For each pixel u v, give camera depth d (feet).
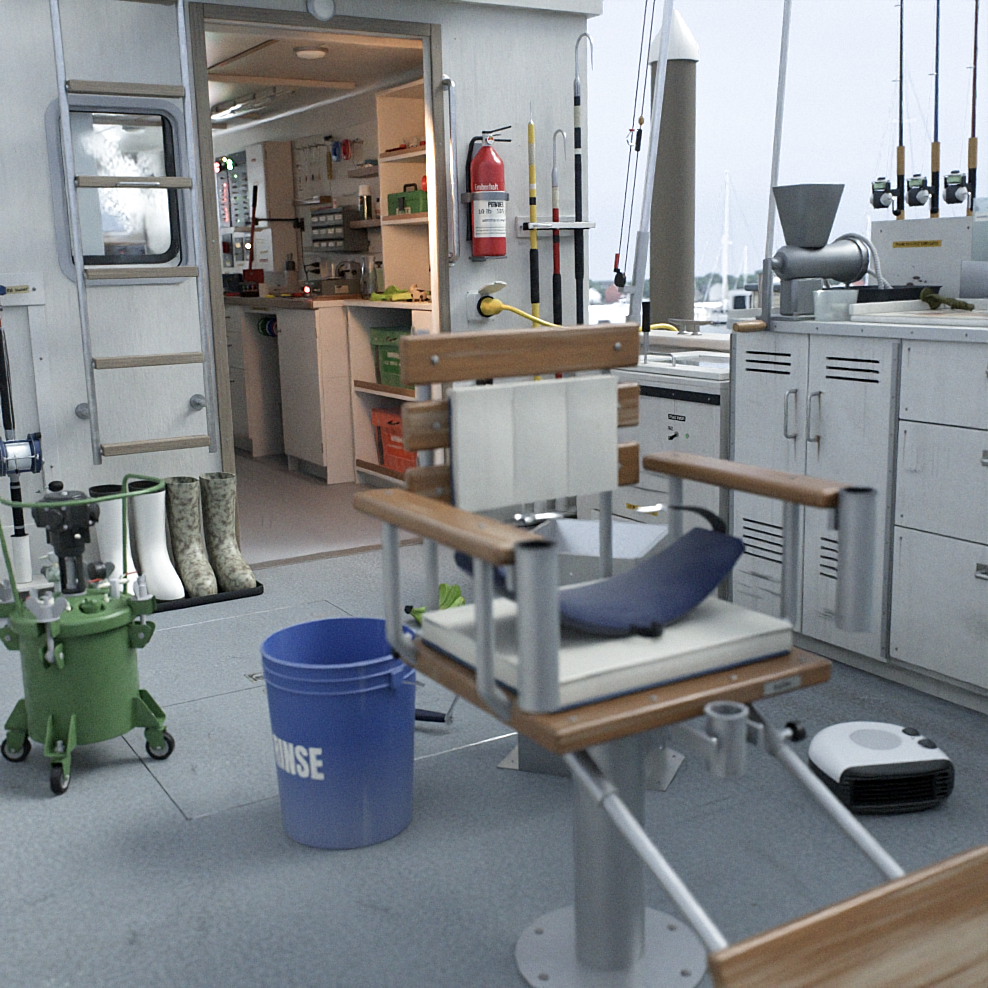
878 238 11.608
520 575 4.619
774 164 13.238
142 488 12.748
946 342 8.972
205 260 13.384
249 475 20.480
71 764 8.768
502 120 15.037
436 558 6.156
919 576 9.451
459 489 5.961
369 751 7.273
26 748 8.806
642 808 5.953
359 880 7.019
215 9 12.984
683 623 5.777
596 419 6.312
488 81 14.854
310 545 15.314
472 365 5.993
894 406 9.454
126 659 8.571
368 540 15.507
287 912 6.698
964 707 9.420
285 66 18.821
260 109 24.011
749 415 10.882
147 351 13.208
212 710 9.744
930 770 7.624
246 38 16.416
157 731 8.741
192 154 12.670
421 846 7.403
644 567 6.204
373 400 19.383
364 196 20.691
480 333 5.996
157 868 7.226
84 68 12.441
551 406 6.159
